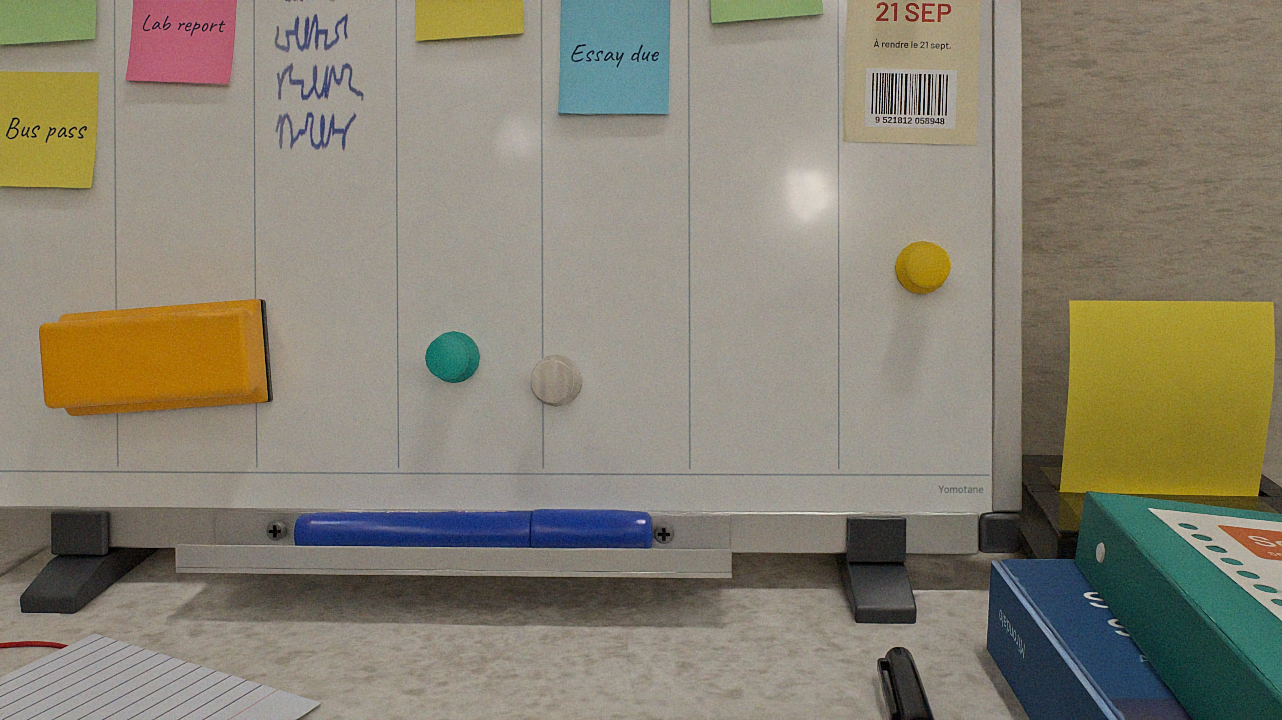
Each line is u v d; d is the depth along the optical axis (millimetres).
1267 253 532
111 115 441
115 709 339
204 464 441
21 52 442
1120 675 292
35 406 444
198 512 440
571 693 354
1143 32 514
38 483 445
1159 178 526
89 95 441
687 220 430
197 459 441
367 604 424
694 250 430
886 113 425
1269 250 532
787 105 427
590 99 429
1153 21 513
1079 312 436
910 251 421
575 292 432
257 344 427
